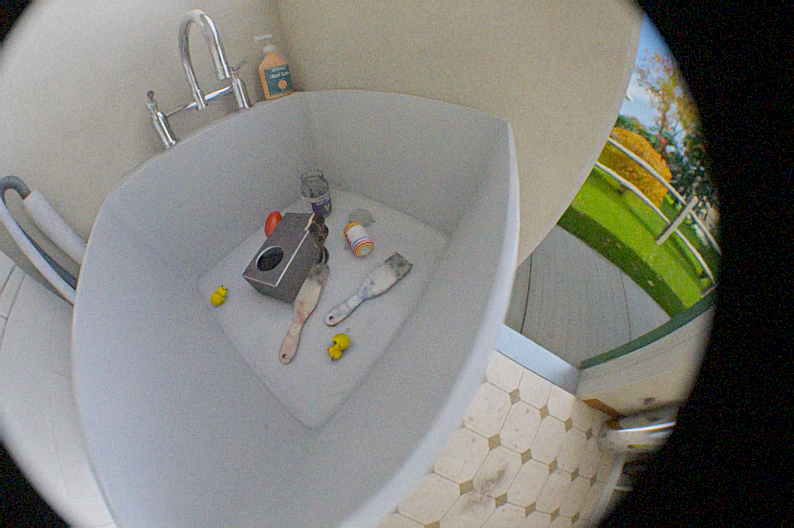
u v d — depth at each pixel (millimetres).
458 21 172
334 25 304
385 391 116
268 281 339
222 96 350
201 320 304
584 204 1143
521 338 660
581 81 95
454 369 53
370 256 453
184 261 402
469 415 519
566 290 730
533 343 622
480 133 272
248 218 508
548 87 149
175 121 333
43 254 133
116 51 134
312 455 122
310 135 541
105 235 169
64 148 143
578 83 102
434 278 331
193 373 161
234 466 84
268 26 341
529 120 212
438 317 127
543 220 294
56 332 116
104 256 145
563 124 165
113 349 85
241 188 454
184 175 331
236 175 428
